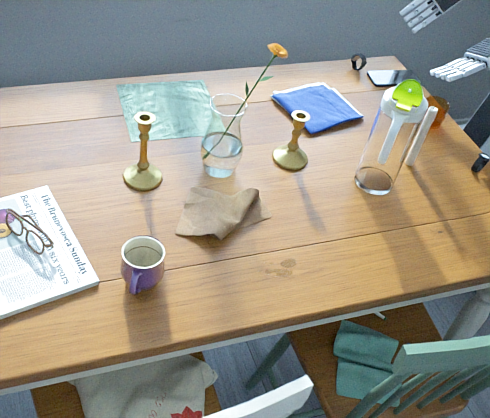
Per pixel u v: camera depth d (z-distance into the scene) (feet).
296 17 7.127
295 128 4.732
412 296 4.204
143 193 4.516
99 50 6.641
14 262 3.898
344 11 7.278
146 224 4.307
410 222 4.632
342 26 7.428
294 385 3.078
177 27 6.735
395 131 4.213
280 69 5.894
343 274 4.198
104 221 4.281
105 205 4.388
